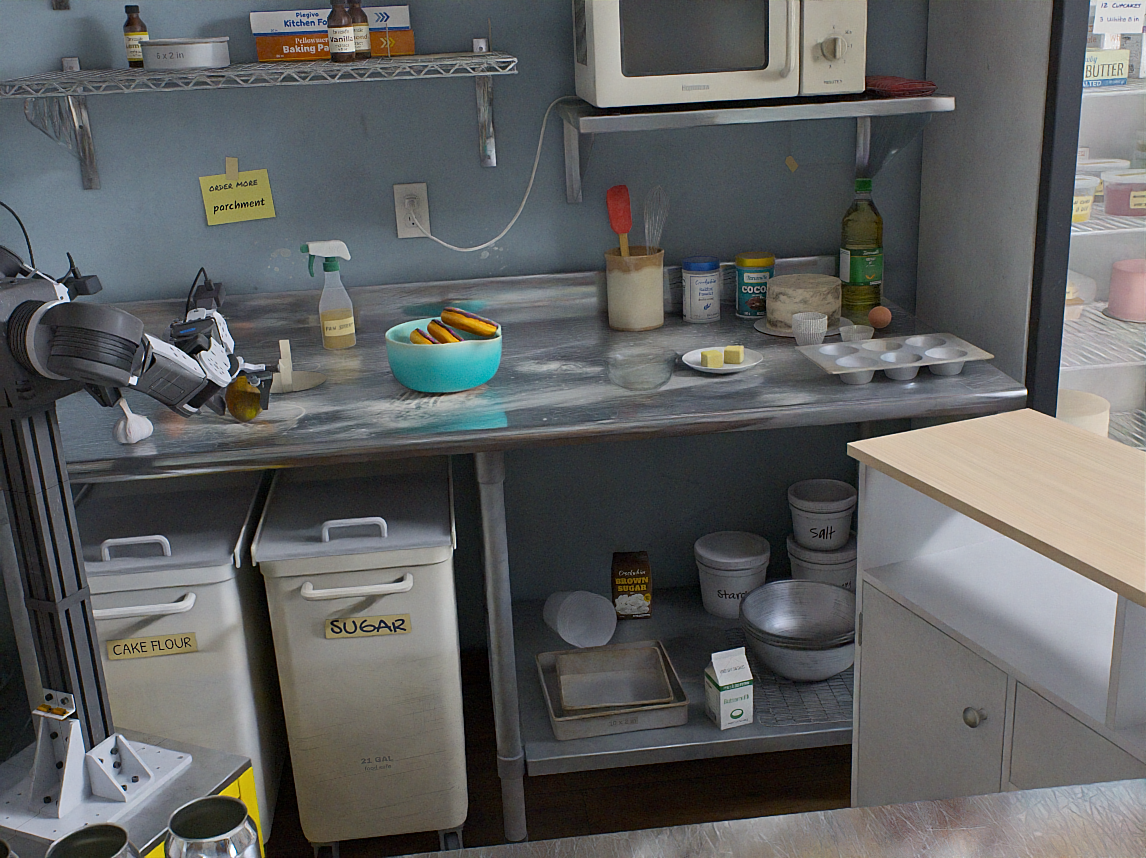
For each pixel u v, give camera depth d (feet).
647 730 8.056
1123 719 5.017
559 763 7.831
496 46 8.785
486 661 10.201
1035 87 7.424
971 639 5.760
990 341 8.302
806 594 8.830
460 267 9.234
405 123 8.878
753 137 9.172
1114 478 5.699
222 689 7.379
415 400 7.535
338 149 8.884
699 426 7.082
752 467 9.976
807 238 9.448
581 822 8.495
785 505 10.109
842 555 9.261
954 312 8.853
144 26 8.311
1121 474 5.740
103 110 8.641
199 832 3.201
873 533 6.450
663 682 8.401
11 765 6.620
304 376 8.124
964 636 5.798
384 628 7.360
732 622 9.378
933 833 3.496
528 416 7.147
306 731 7.527
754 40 7.660
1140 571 4.808
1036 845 3.430
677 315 9.228
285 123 8.792
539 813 8.610
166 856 3.041
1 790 6.410
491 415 7.195
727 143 9.165
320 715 7.503
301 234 9.038
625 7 7.520
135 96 8.635
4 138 8.629
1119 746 5.003
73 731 6.125
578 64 8.400
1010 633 5.797
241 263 9.056
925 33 9.075
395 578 7.273
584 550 10.042
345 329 8.721
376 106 8.822
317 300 9.051
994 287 8.178
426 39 8.721
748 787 8.782
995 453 6.064
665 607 9.656
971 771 5.920
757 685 8.516
